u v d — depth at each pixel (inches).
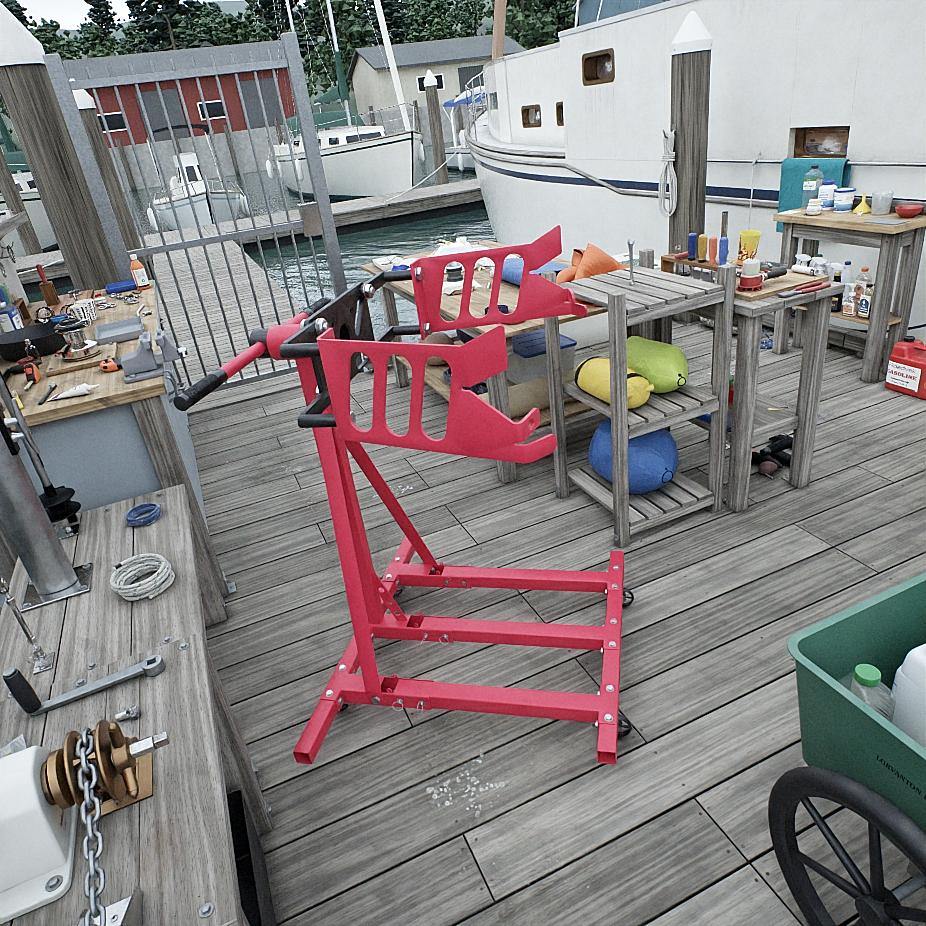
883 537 100.47
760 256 198.14
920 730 52.97
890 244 134.46
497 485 127.78
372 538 116.77
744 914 57.95
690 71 171.39
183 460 108.75
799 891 55.49
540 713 74.27
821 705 51.37
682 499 108.67
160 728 51.63
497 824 67.82
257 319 264.29
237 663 93.32
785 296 96.31
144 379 92.82
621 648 87.01
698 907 58.87
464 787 71.96
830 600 90.16
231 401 185.70
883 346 144.64
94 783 41.44
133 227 343.58
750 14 178.49
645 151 230.81
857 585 92.08
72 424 89.91
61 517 83.16
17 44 148.77
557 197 289.58
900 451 121.32
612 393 94.98
